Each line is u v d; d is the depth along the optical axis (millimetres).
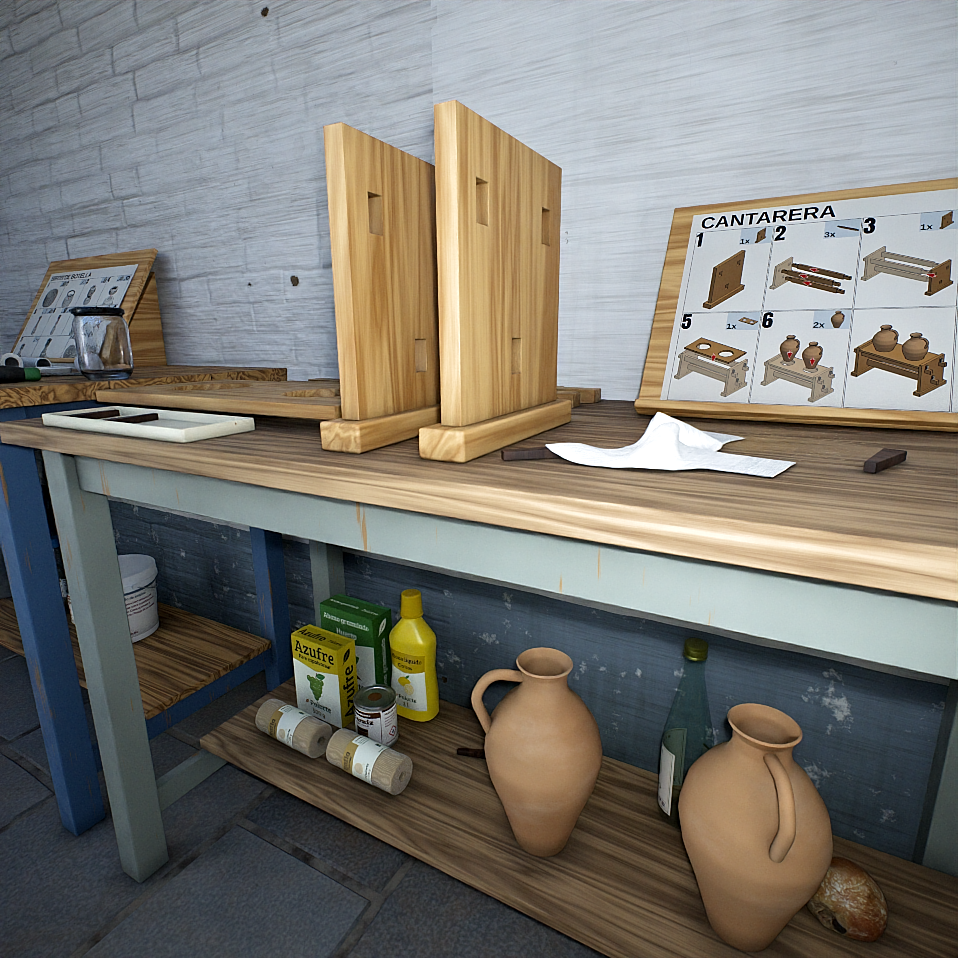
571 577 492
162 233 1528
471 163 516
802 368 737
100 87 1515
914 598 373
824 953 740
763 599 419
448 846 901
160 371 1319
